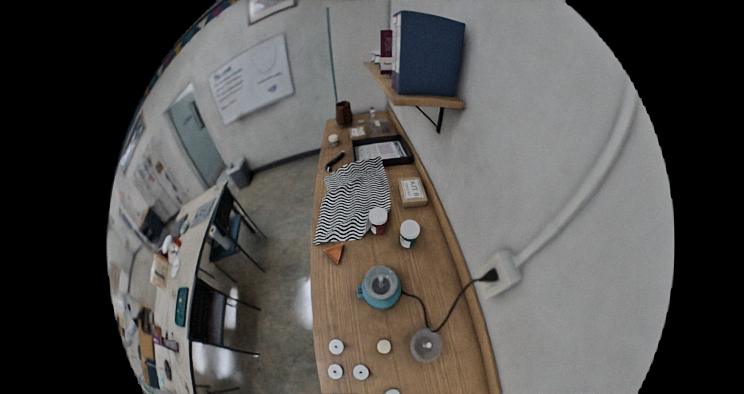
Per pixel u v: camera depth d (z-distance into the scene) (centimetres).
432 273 62.1
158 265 52.6
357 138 101.0
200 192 197.8
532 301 28.6
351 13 54.1
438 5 23.3
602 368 7.5
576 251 17.5
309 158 239.9
